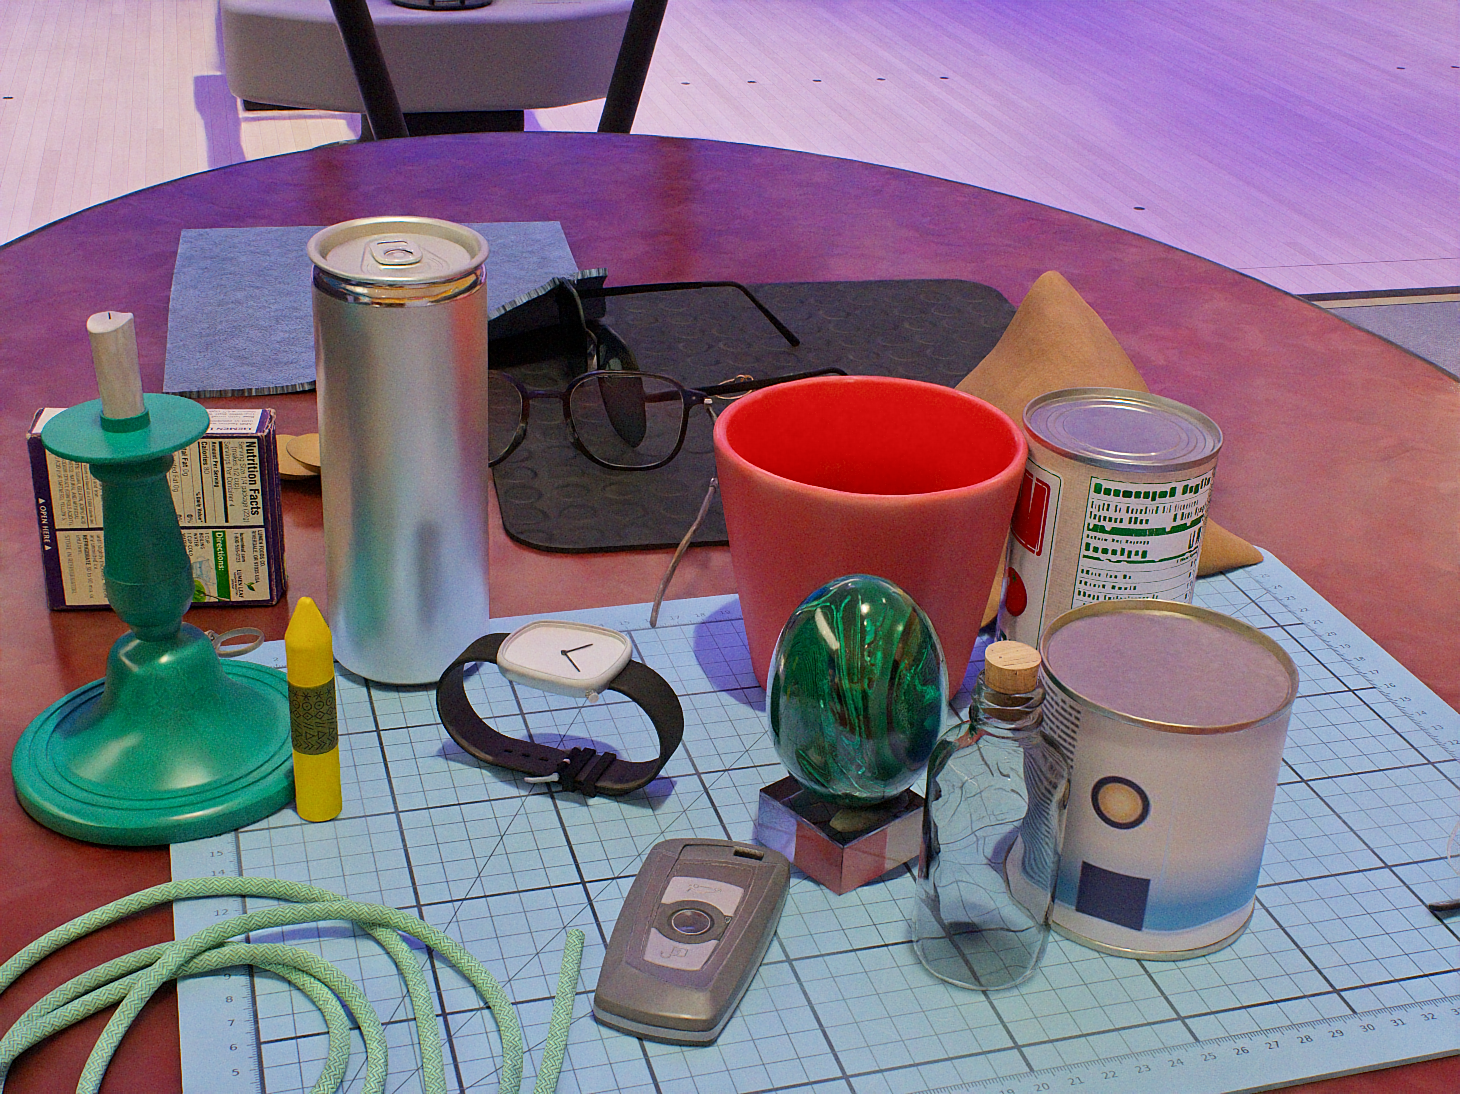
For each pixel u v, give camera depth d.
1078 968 0.559
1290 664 0.562
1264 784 0.549
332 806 0.608
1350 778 0.656
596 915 0.572
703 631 0.730
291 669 0.585
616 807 0.623
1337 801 0.643
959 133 3.515
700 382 0.956
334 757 0.602
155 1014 0.529
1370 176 3.362
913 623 0.561
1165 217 3.088
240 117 3.412
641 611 0.742
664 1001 0.523
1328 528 0.839
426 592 0.662
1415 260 2.937
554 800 0.625
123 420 0.576
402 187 1.244
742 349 0.999
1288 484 0.880
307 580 0.759
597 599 0.754
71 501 0.708
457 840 0.603
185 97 3.523
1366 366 1.021
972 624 0.667
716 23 4.302
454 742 0.654
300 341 0.980
